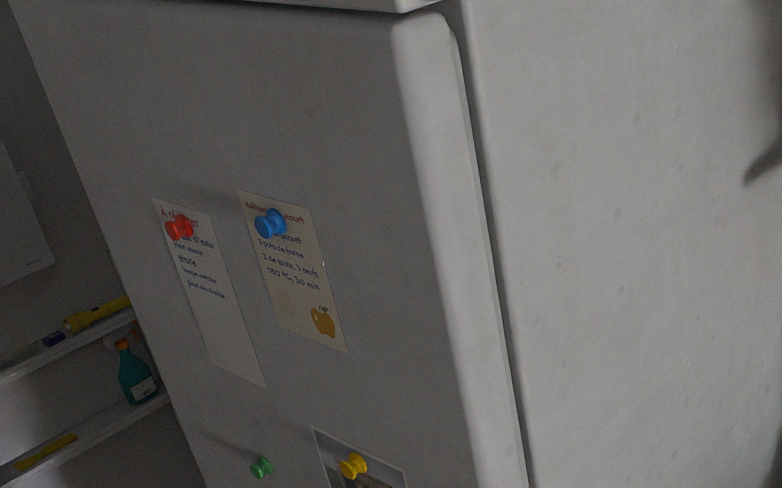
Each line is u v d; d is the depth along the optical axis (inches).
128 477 101.06
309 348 35.65
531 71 28.37
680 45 34.47
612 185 33.43
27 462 89.69
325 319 33.74
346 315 32.71
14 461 90.21
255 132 30.61
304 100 28.06
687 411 43.22
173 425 103.74
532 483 35.16
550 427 34.49
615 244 34.63
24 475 87.45
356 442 37.06
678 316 40.03
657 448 41.82
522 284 30.85
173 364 45.31
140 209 39.04
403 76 24.87
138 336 97.54
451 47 25.65
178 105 32.88
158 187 36.99
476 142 27.94
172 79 32.27
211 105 31.50
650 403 40.15
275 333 36.83
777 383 51.12
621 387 37.82
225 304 38.32
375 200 28.28
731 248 42.27
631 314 36.89
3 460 89.93
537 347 32.48
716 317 42.96
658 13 32.81
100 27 33.64
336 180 29.06
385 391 33.61
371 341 32.51
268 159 30.92
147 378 96.32
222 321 39.30
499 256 29.88
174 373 45.82
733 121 39.22
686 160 37.04
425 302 29.27
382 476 37.06
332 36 25.80
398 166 26.77
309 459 40.72
